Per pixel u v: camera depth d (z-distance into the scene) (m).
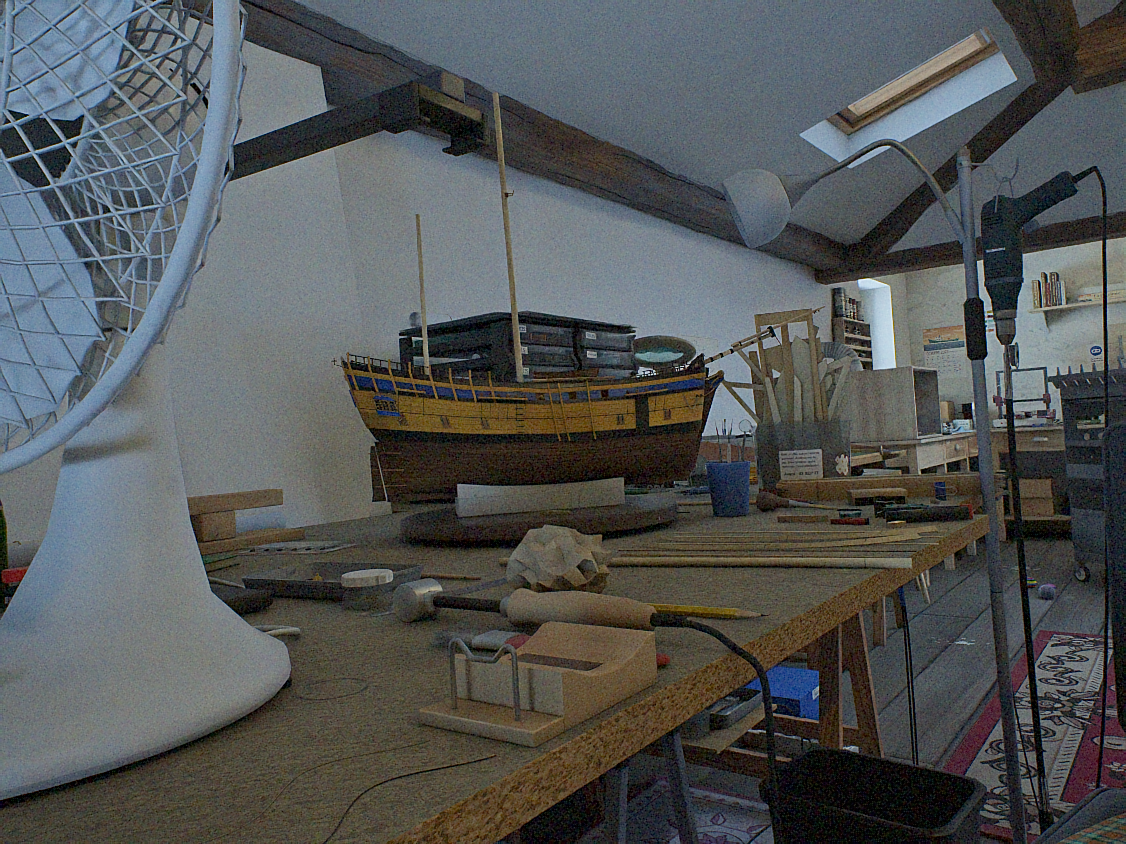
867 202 4.588
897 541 1.020
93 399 0.420
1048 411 6.072
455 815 0.357
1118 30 3.267
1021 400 6.303
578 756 0.428
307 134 0.681
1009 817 1.976
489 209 2.881
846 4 2.718
